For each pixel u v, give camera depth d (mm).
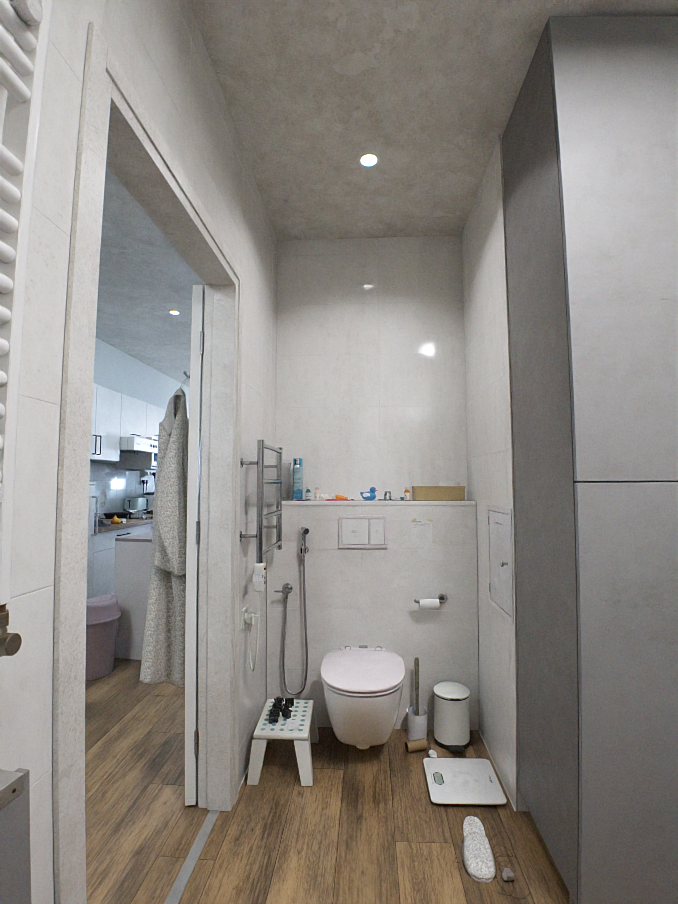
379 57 1475
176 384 6280
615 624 1167
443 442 2517
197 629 1743
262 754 1818
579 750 1163
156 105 1096
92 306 840
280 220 2444
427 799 1714
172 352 4915
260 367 2221
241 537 1833
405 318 2577
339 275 2618
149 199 1231
